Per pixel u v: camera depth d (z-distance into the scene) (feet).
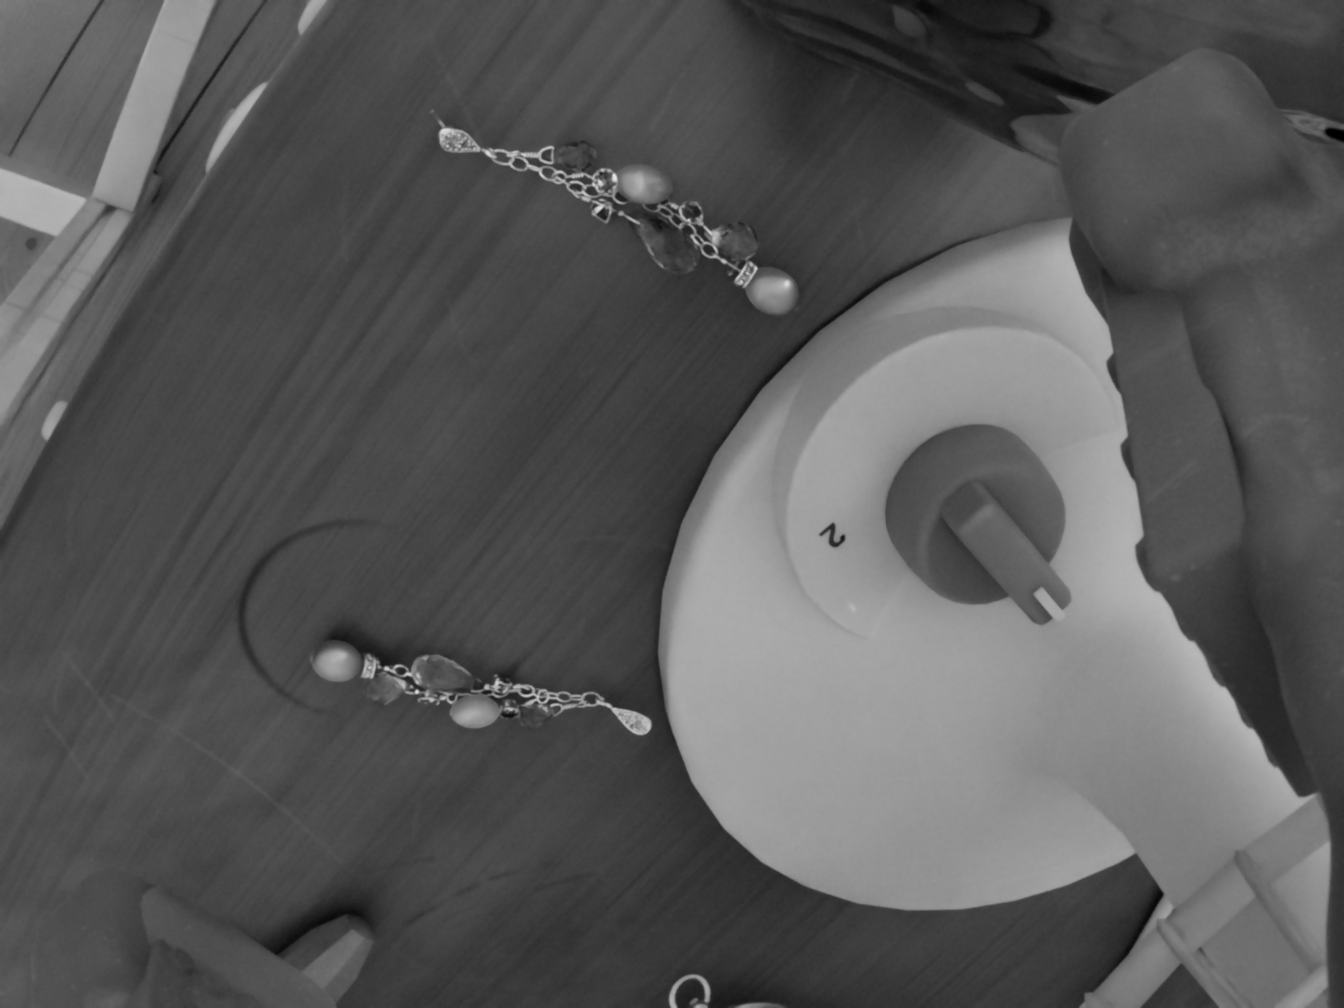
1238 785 0.674
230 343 0.736
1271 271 0.227
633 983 1.073
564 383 0.795
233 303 0.725
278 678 0.853
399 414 0.781
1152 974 0.553
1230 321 0.217
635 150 0.733
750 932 1.070
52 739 0.839
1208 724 0.720
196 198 0.706
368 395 0.771
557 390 0.796
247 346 0.739
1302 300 0.214
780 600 0.824
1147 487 0.205
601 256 0.760
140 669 0.827
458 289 0.752
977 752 0.859
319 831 0.923
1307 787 0.215
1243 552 0.183
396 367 0.766
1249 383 0.204
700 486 0.836
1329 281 0.212
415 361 0.767
